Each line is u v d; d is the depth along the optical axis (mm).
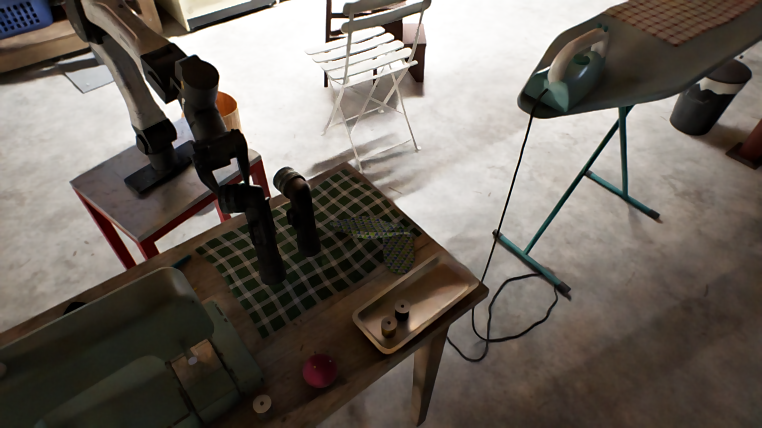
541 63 1304
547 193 2223
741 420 1538
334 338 903
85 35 923
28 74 2891
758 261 1963
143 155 1248
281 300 957
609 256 1979
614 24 1460
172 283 662
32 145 2447
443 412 1553
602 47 1181
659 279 1902
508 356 1683
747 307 1818
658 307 1817
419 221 2106
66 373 594
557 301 1834
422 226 2086
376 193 1158
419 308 942
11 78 2862
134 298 643
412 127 2553
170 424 737
